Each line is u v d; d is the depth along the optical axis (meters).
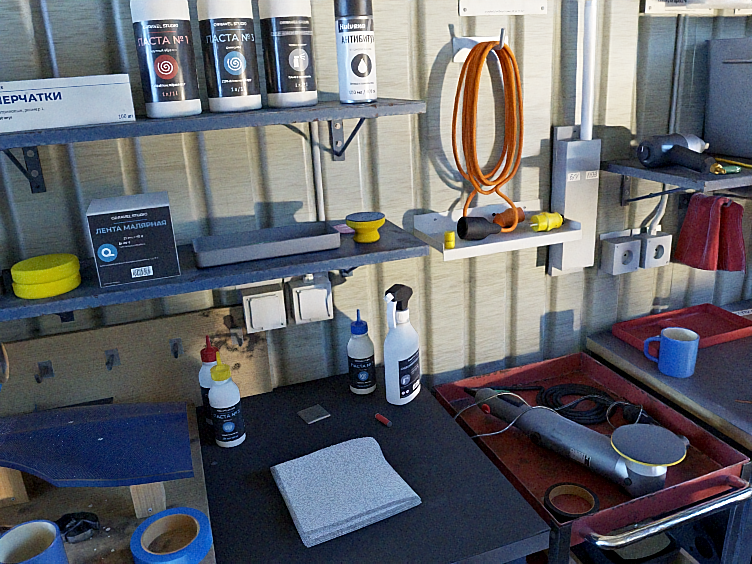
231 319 1.236
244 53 0.953
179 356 1.222
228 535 0.904
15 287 0.916
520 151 1.322
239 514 0.947
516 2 1.259
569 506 1.070
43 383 1.146
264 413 1.231
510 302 1.494
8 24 0.979
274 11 0.962
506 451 1.236
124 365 1.189
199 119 0.897
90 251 1.130
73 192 1.097
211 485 1.019
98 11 1.020
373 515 0.918
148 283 0.958
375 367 1.398
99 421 0.954
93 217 0.916
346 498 0.954
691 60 1.455
